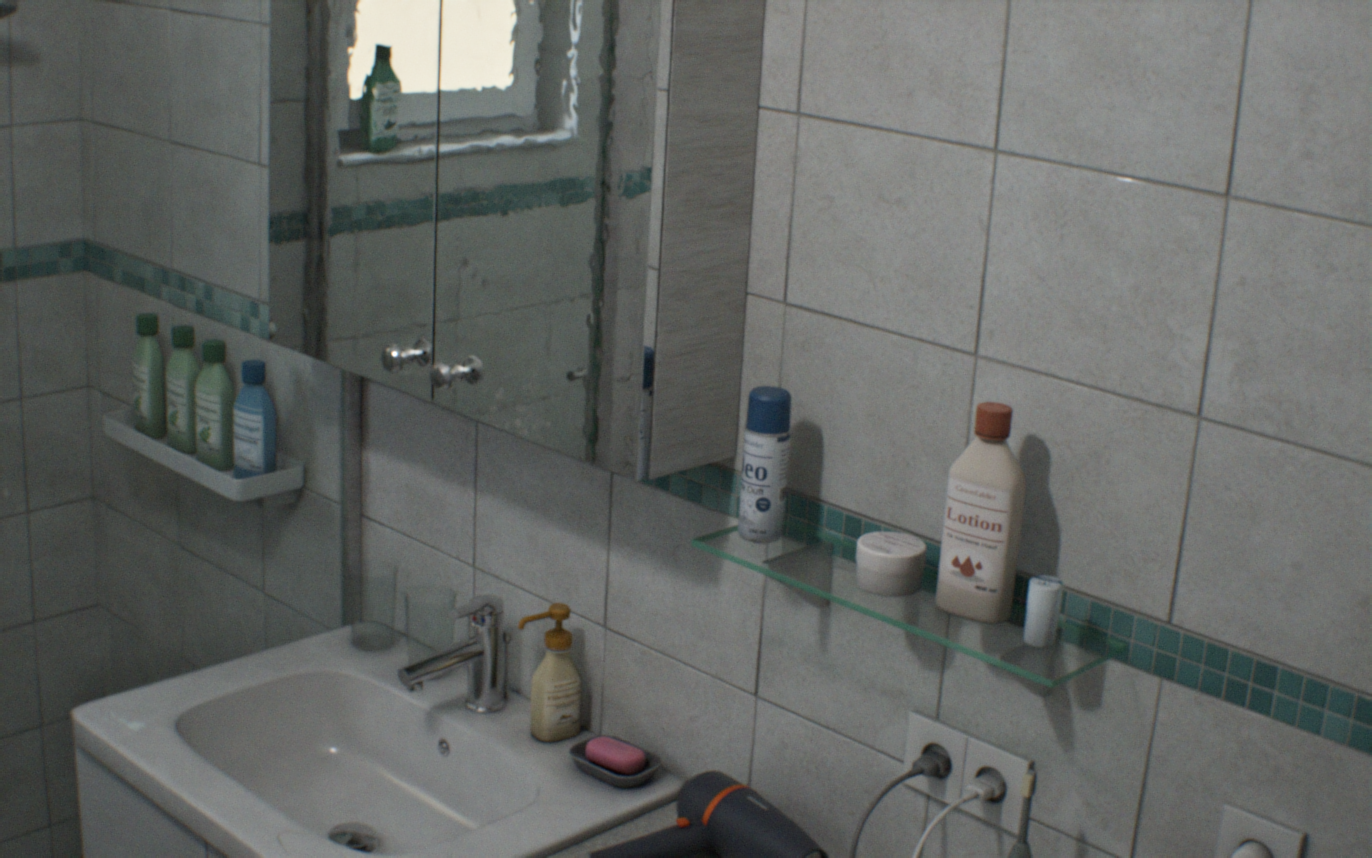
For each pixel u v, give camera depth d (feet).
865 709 6.674
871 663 6.616
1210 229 5.378
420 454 8.274
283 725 8.098
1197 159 5.364
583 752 7.482
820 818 6.927
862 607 6.023
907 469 6.345
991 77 5.821
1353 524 5.214
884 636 6.551
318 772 8.084
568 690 7.587
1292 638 5.414
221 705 7.865
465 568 8.188
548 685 7.543
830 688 6.777
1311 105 5.077
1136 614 5.797
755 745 7.103
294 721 8.133
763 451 6.413
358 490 8.630
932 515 6.304
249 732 7.976
